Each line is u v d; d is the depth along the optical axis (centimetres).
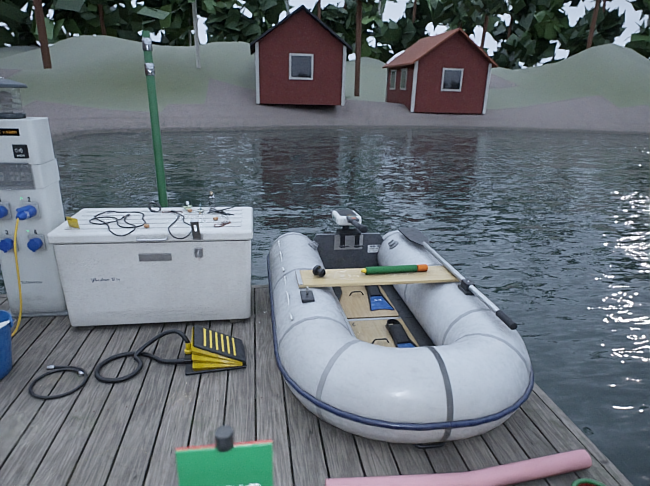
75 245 225.8
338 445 170.1
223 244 237.1
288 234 303.9
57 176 254.4
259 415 184.6
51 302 258.0
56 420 178.6
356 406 156.4
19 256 246.9
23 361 215.5
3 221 239.7
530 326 354.7
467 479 149.3
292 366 177.5
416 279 231.4
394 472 158.8
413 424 151.3
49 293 256.1
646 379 292.3
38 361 215.8
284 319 204.7
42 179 236.4
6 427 174.2
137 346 230.5
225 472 63.0
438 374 155.1
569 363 307.1
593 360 311.4
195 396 194.8
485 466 162.5
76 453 162.9
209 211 268.1
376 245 315.8
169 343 234.1
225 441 60.3
